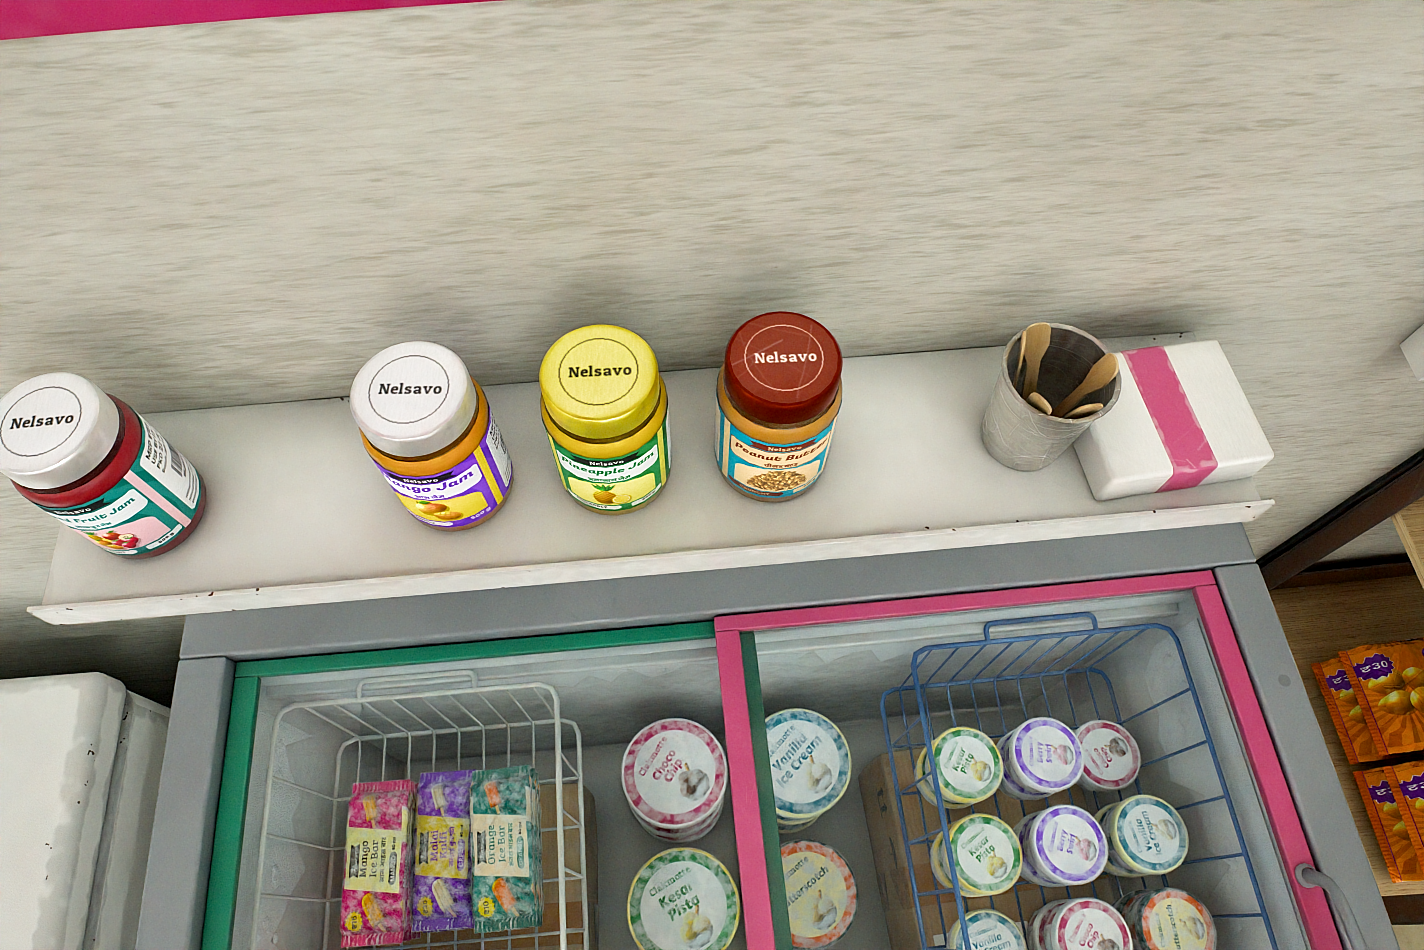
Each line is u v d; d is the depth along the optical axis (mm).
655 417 543
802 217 543
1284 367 760
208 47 404
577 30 416
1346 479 1000
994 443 629
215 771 842
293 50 410
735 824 820
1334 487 1018
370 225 515
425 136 462
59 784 835
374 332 603
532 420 657
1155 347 647
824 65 447
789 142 490
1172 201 560
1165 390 630
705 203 525
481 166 484
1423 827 1070
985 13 428
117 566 605
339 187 487
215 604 596
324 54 414
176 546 609
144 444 548
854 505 627
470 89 440
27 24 381
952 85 465
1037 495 631
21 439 506
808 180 516
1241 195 560
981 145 504
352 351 619
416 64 424
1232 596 913
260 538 615
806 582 919
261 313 574
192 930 776
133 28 388
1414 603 1297
